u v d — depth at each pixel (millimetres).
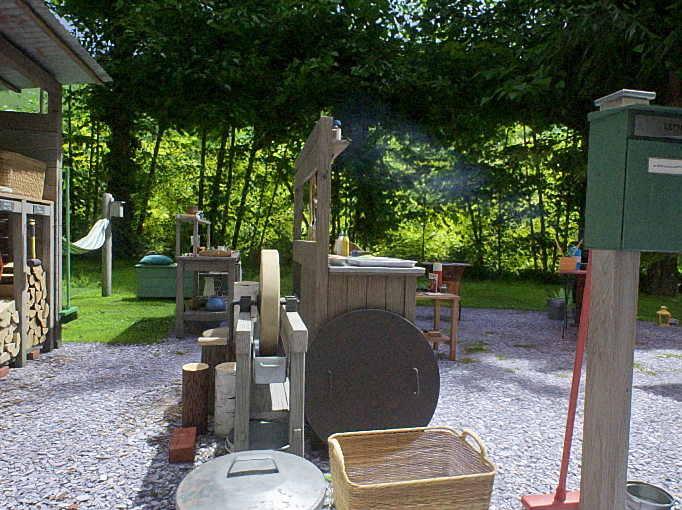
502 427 2412
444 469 1778
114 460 1950
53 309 3683
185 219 4156
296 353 1427
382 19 11629
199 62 11802
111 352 3690
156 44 10876
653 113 1145
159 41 11360
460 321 5589
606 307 1320
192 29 10617
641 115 1133
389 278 2128
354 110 13621
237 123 13010
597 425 1345
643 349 4365
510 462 2041
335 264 2084
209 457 2001
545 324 5532
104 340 3992
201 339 1637
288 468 1130
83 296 6665
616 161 1162
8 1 2533
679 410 2743
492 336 4764
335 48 11332
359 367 2035
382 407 2029
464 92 11429
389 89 11383
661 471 1990
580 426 2448
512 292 8901
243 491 1022
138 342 4050
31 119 3594
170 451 1928
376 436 1733
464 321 5587
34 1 2598
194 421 2182
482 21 10553
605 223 1194
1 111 3551
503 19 11441
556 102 10921
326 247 2055
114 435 2186
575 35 7863
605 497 1328
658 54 7773
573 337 4793
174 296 6485
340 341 2037
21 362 3199
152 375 3138
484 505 1454
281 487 1047
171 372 3206
